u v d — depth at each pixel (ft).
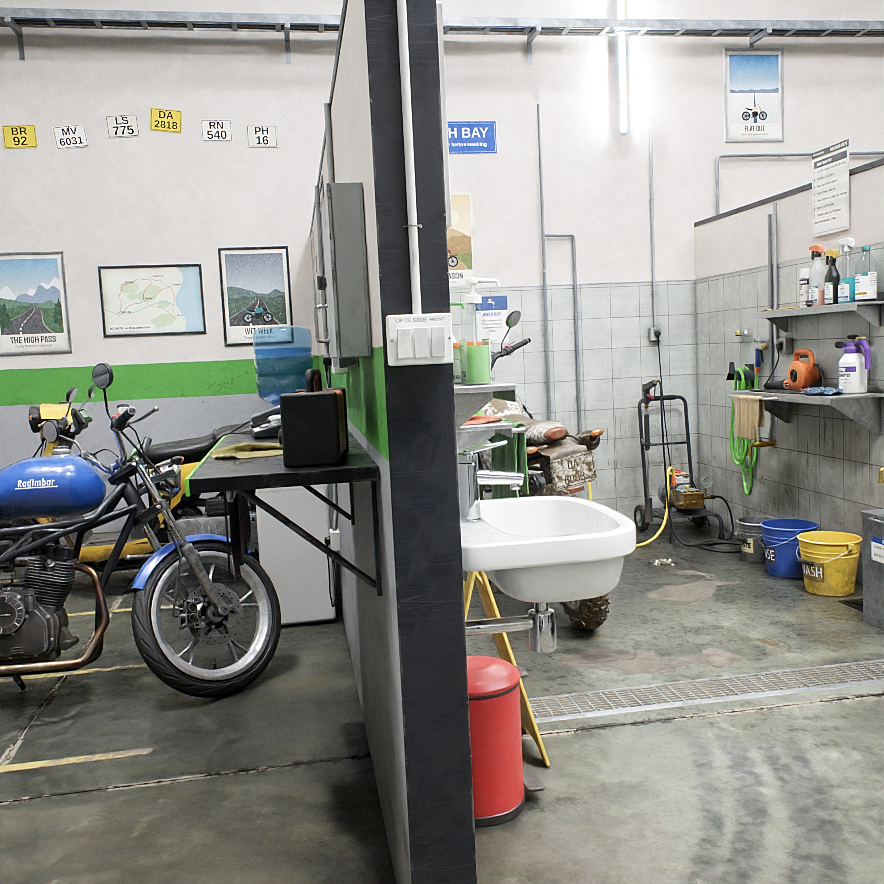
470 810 5.500
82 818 7.996
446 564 5.342
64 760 9.191
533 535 7.040
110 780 8.696
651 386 17.636
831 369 14.624
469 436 7.422
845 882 6.549
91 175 17.065
